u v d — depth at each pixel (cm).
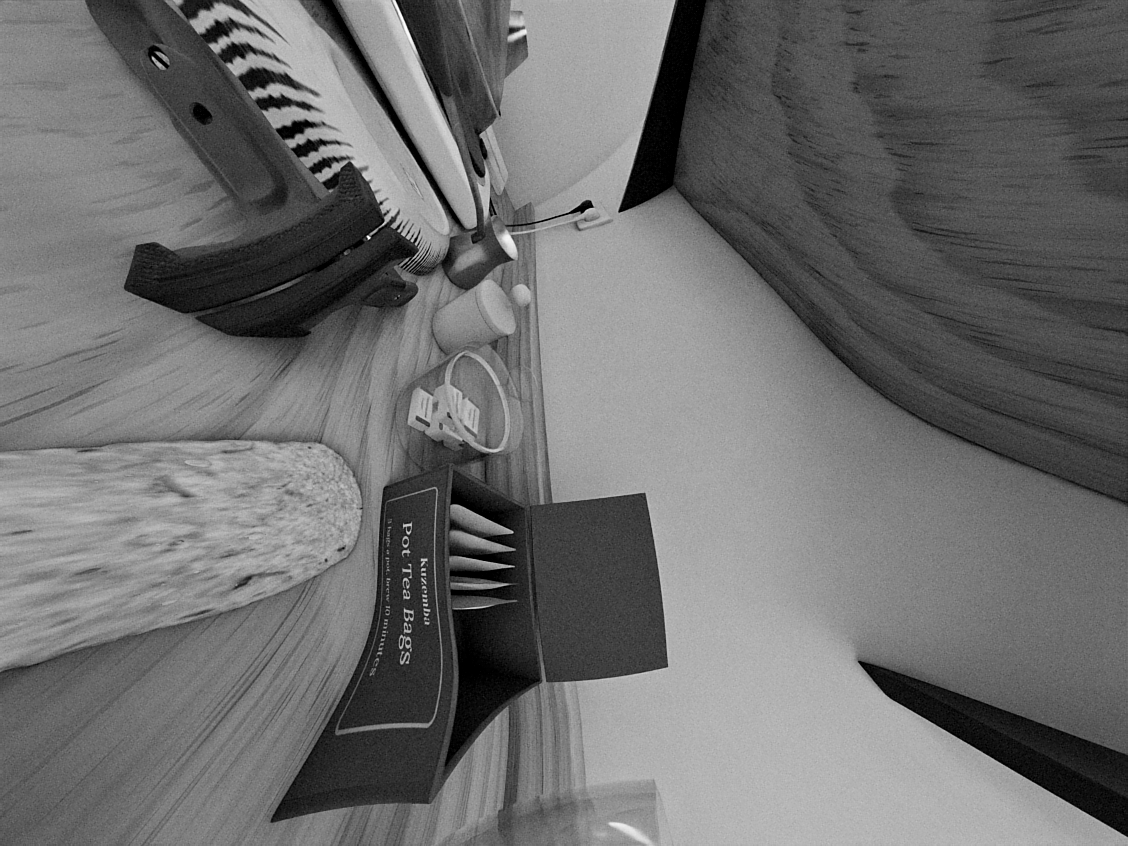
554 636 15.9
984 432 16.6
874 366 19.1
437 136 24.6
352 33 22.7
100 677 7.9
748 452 22.5
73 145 10.3
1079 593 14.7
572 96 55.5
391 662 10.0
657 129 39.0
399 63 22.9
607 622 16.2
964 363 16.4
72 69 11.2
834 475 18.3
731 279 29.8
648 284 34.2
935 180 16.9
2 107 10.0
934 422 17.6
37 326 8.5
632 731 17.2
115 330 9.0
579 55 53.5
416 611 10.7
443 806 13.5
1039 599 14.7
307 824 10.0
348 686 10.3
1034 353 15.2
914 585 15.4
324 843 10.4
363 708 9.6
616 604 16.8
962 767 13.9
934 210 16.8
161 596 7.7
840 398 20.1
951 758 13.9
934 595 15.1
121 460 7.8
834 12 22.1
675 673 17.7
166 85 11.2
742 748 15.3
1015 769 12.8
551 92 55.0
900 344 17.8
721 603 18.9
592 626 16.1
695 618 19.2
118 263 9.6
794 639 15.8
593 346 33.0
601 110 57.0
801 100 23.1
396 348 18.5
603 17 52.4
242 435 9.5
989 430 16.5
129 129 11.3
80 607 7.3
